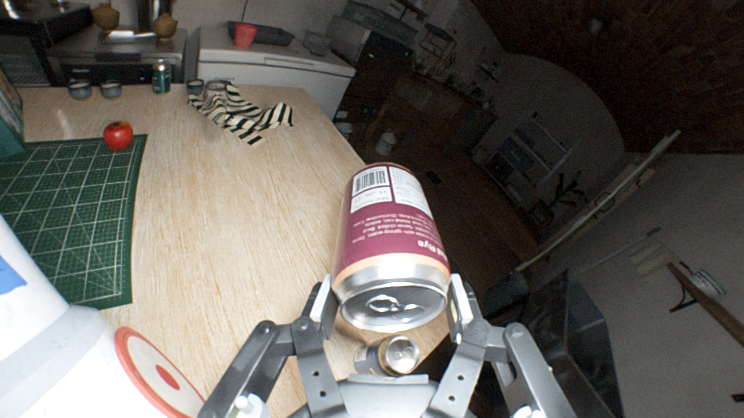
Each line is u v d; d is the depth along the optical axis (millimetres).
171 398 83
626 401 325
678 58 608
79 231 202
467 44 2443
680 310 373
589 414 330
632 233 943
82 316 68
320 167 632
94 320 73
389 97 1778
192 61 1039
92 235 213
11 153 172
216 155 484
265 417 55
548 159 3005
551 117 2827
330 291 116
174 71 624
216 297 286
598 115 2227
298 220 476
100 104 368
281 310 327
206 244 337
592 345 603
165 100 516
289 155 609
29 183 178
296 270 394
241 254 361
